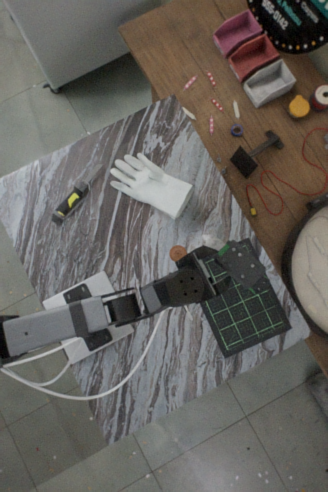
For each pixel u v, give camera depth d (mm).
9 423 1787
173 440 1767
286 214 1413
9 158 1987
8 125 2015
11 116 2023
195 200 1060
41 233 1051
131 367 994
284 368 1809
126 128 1095
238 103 1482
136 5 1680
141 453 1760
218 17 1540
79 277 1031
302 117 1470
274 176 1436
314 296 1326
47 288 1028
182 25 1537
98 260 1038
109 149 1086
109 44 1824
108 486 1740
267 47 1472
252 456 1752
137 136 1091
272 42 1489
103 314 595
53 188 1071
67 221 1056
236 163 1425
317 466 1741
